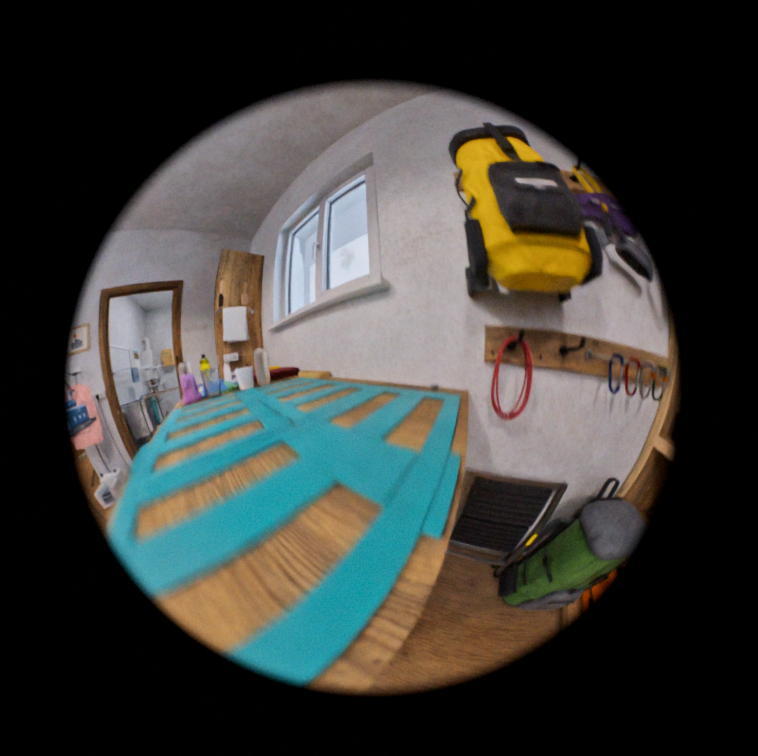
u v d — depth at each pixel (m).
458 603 0.216
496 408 0.335
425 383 0.487
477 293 0.329
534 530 0.243
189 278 0.767
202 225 0.548
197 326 1.023
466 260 0.313
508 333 0.294
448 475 0.119
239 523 0.065
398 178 0.286
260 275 1.031
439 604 0.236
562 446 0.247
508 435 0.359
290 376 0.801
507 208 0.082
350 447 0.178
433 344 0.443
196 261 0.754
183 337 0.905
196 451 0.133
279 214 0.762
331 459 0.155
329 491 0.117
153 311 1.204
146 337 1.193
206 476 0.096
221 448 0.149
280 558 0.052
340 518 0.091
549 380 0.263
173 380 1.997
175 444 0.125
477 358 0.378
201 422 0.218
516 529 0.286
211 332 1.189
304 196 0.560
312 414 0.278
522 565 0.202
